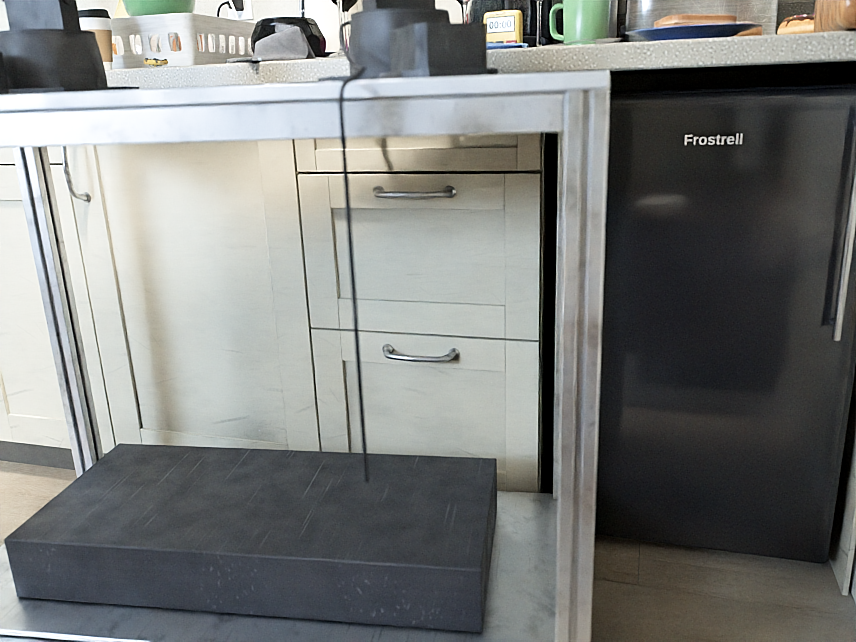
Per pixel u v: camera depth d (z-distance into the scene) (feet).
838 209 3.656
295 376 4.771
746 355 3.988
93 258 4.951
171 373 5.082
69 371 4.559
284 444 4.962
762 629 3.926
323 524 3.547
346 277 4.489
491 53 3.732
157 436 5.249
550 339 4.689
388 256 4.371
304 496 3.801
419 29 2.480
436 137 4.082
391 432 4.721
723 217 3.818
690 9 4.422
